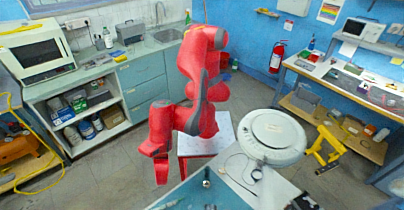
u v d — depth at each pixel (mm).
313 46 2052
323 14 1888
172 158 1906
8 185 1452
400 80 1622
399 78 1621
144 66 1805
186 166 1692
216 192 873
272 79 2834
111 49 1823
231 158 1024
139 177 1725
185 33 788
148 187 1654
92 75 1466
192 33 723
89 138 1878
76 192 1561
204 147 1190
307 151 1933
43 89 1296
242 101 2622
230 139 1243
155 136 644
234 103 2584
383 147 1815
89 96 1821
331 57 1976
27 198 1493
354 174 1757
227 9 2873
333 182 1697
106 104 1772
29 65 1378
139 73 1806
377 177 1554
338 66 1818
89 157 1855
